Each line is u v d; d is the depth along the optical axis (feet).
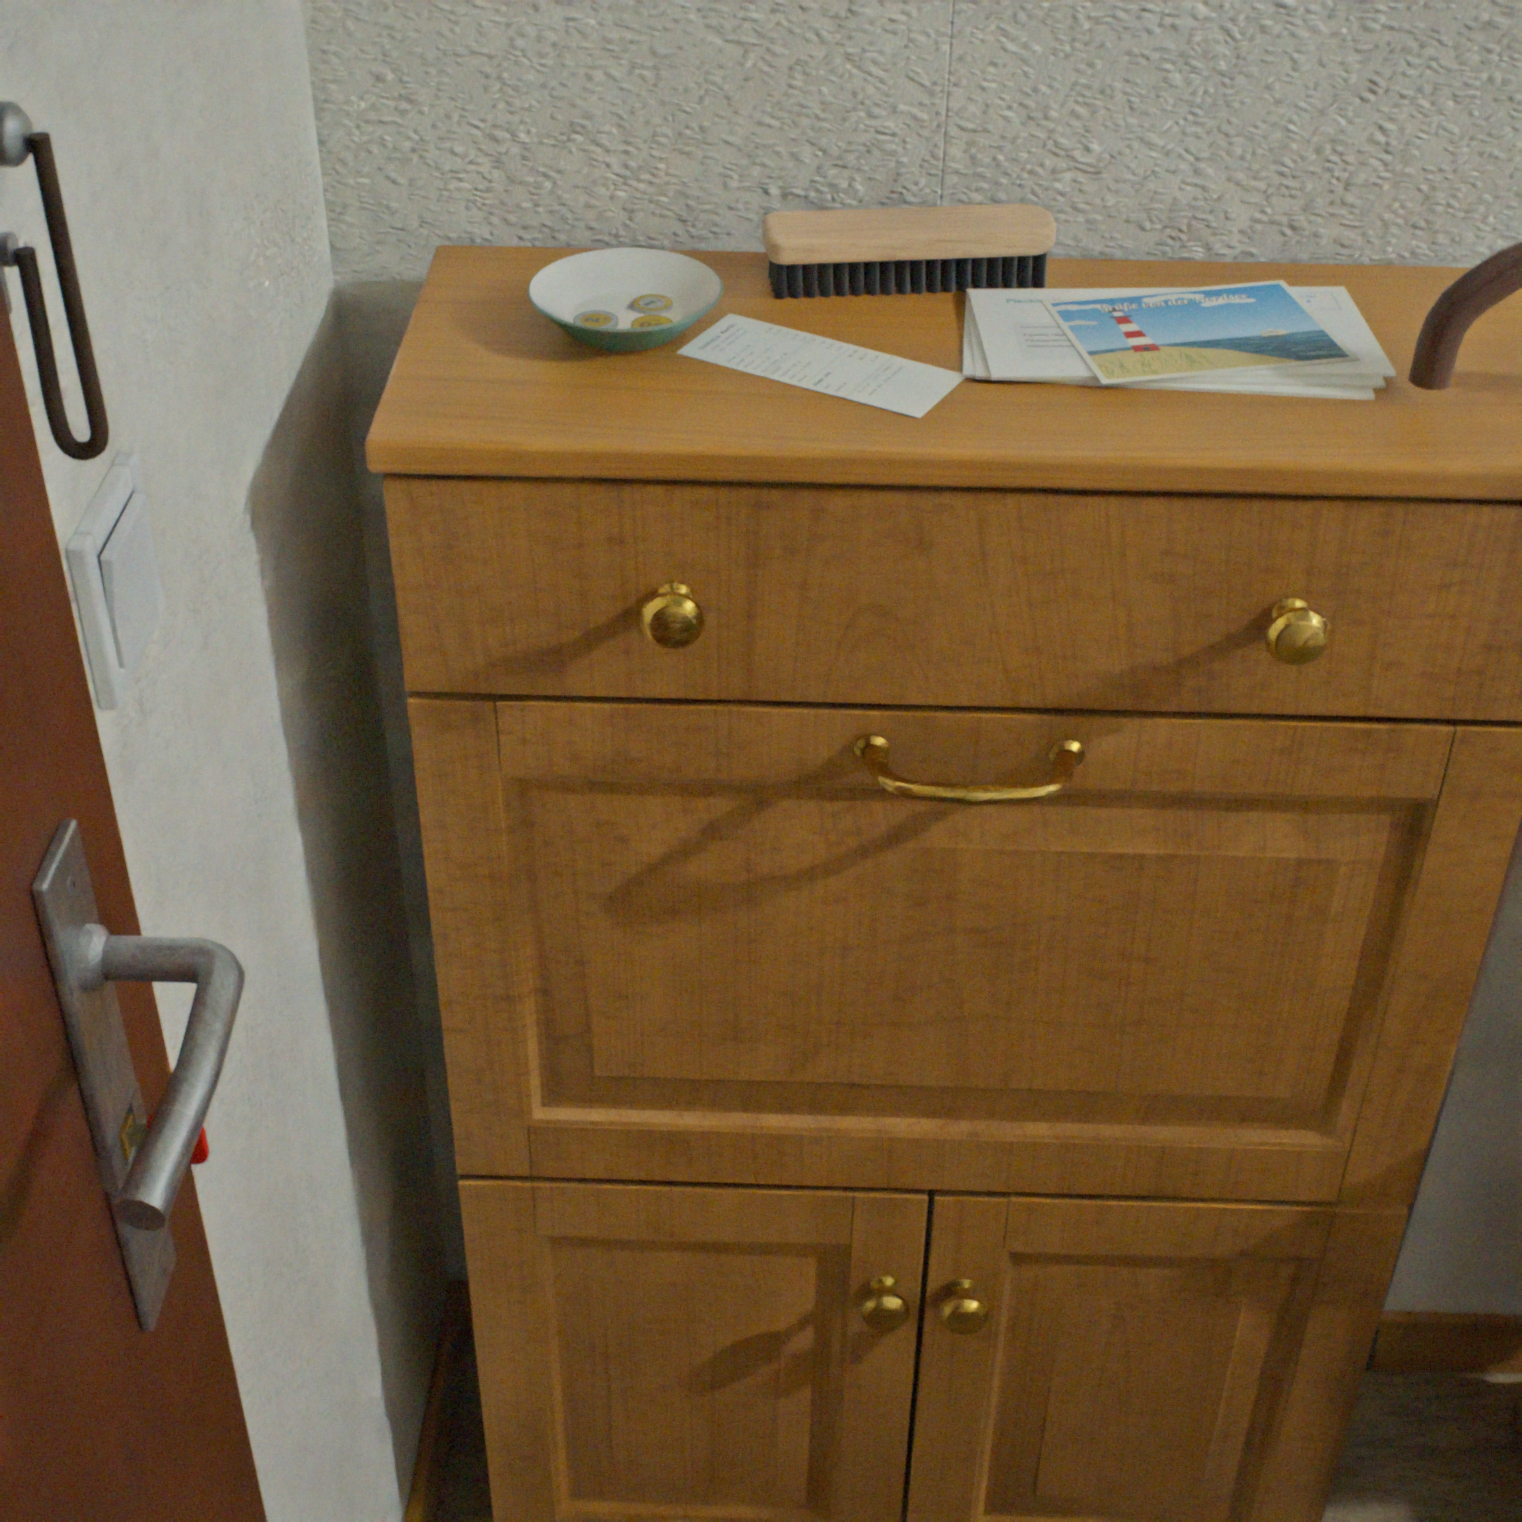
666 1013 4.435
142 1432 2.952
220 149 3.560
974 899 4.223
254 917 3.919
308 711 4.304
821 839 4.150
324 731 4.454
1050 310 4.021
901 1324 4.836
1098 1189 4.700
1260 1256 4.811
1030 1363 5.087
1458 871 4.134
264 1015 4.013
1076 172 4.231
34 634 2.455
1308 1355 5.009
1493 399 3.797
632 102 4.178
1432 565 3.731
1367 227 4.278
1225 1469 5.304
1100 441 3.663
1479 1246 6.049
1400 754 3.975
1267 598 3.783
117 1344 2.831
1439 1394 6.261
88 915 2.608
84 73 2.890
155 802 3.297
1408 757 3.978
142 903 3.245
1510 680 3.868
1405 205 4.248
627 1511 5.485
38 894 2.462
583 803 4.133
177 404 3.356
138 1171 2.309
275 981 4.091
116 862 2.773
